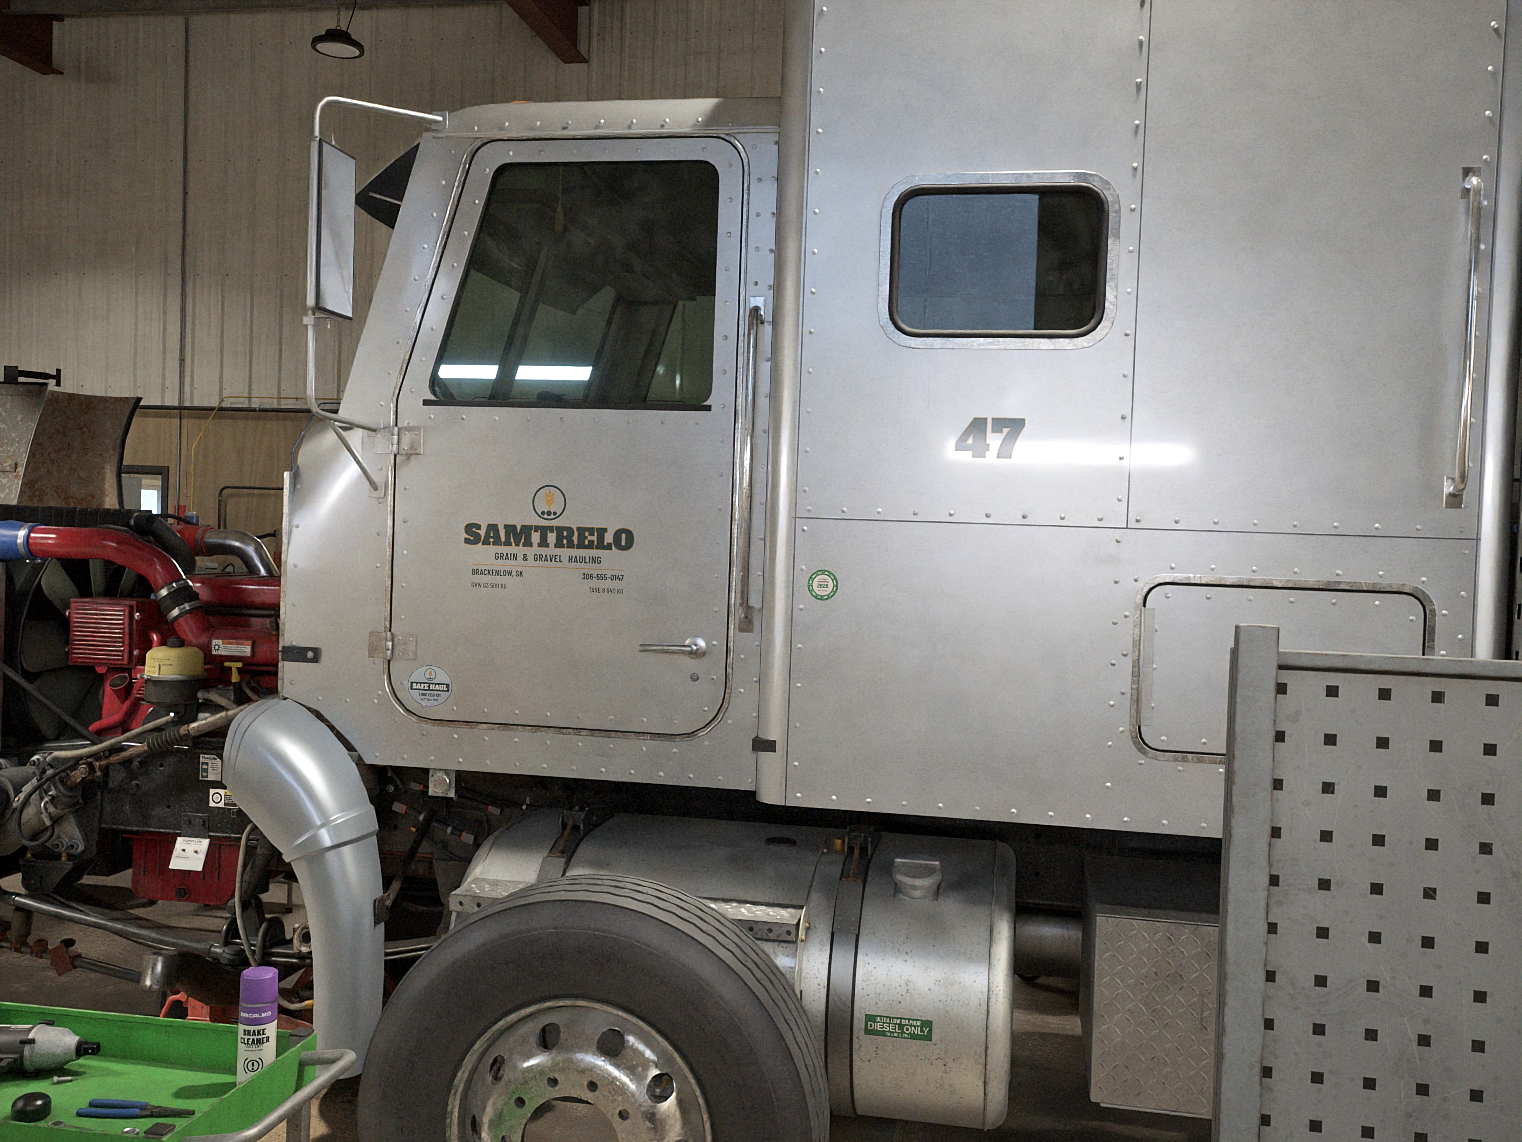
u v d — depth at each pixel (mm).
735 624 3490
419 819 4170
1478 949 1065
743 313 3468
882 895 3396
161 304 10056
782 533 3306
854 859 3474
